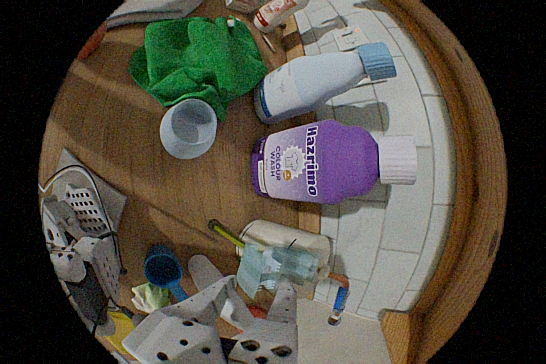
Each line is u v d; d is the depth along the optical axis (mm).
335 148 149
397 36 105
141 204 134
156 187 150
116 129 100
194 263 166
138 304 91
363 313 234
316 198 174
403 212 195
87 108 50
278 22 215
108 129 90
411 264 170
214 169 211
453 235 95
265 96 228
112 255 60
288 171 194
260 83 234
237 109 232
